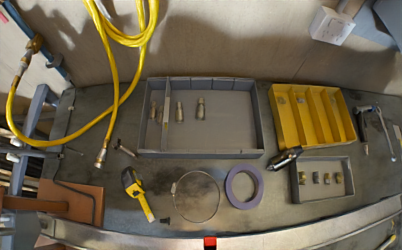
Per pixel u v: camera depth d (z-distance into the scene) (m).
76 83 0.572
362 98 0.537
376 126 0.488
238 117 0.507
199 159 0.469
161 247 0.342
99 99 0.548
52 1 0.276
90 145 0.488
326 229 0.334
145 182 0.448
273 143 0.479
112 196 0.433
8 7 0.223
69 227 0.349
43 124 0.913
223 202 0.426
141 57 0.405
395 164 0.424
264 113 0.515
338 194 0.407
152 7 0.253
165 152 0.421
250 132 0.489
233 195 0.408
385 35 0.302
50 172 0.455
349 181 0.394
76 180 0.448
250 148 0.472
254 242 0.340
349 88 0.573
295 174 0.412
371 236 0.346
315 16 0.328
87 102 0.546
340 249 0.350
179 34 0.420
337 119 0.499
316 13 0.321
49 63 0.410
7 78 0.470
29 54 0.314
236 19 0.374
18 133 0.297
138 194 0.398
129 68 0.529
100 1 0.310
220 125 0.499
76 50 0.429
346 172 0.412
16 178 0.399
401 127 0.481
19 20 0.263
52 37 0.366
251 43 0.440
